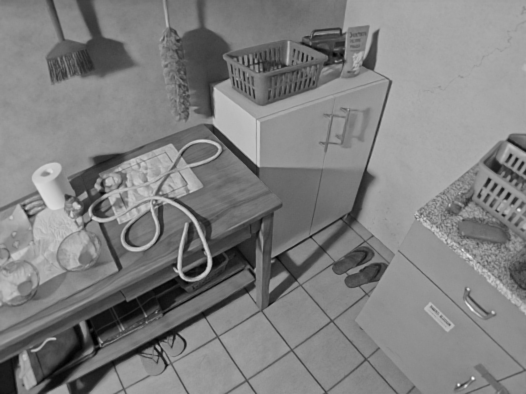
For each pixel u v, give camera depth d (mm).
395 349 1191
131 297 866
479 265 705
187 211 919
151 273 806
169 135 1203
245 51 1095
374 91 1238
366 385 1261
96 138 1029
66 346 1072
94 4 755
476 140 1069
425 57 1097
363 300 1555
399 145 1412
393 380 1269
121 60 913
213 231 884
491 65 897
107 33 831
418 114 1249
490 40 862
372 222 1810
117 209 932
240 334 1431
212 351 1369
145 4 840
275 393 1245
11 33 674
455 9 908
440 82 1094
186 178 1031
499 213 795
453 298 829
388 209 1653
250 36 1132
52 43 752
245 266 1446
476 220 806
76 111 925
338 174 1492
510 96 888
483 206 834
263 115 1007
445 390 1002
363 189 1759
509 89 881
